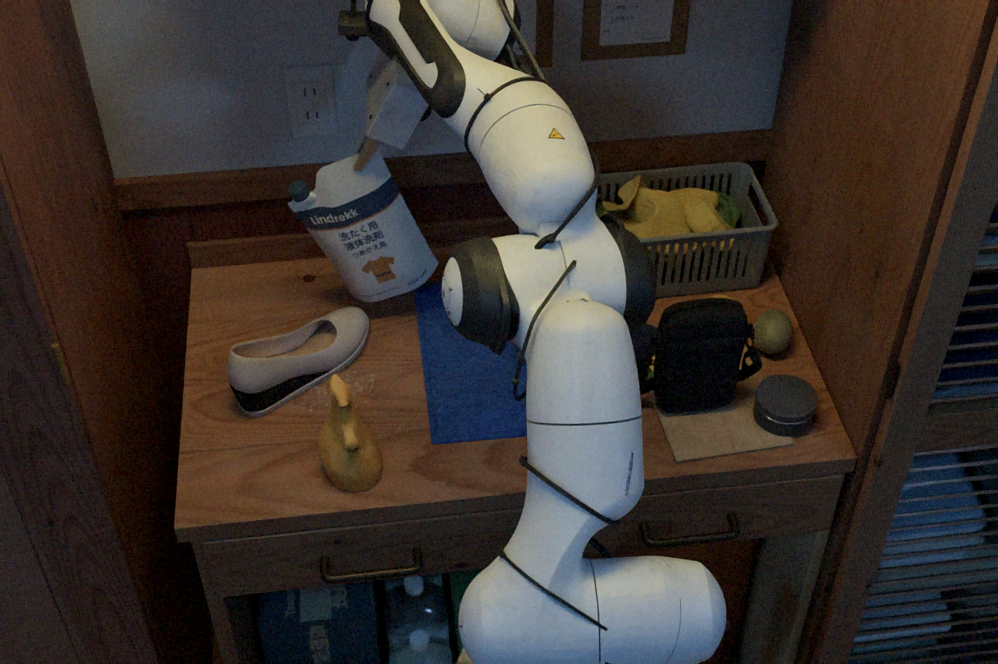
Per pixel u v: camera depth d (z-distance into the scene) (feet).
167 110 6.103
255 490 5.596
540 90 4.354
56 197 5.101
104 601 5.973
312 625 6.895
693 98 6.465
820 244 6.012
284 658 7.062
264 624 6.837
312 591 6.988
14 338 4.841
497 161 4.213
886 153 5.159
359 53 6.037
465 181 6.546
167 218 6.490
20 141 4.639
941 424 5.547
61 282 5.058
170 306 6.878
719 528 5.959
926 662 7.726
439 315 6.401
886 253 5.250
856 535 6.009
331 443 5.500
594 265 4.160
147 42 5.852
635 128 6.540
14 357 4.904
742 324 5.559
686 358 5.658
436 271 6.668
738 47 6.298
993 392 5.805
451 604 8.178
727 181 6.713
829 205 5.849
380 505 5.538
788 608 6.794
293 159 6.386
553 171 4.087
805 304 6.299
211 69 5.988
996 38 4.274
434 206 6.669
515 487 5.613
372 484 5.595
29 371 4.961
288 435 5.831
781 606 6.917
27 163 4.708
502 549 4.072
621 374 3.916
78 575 5.822
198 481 5.632
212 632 8.168
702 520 5.900
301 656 7.069
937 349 5.215
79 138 5.613
